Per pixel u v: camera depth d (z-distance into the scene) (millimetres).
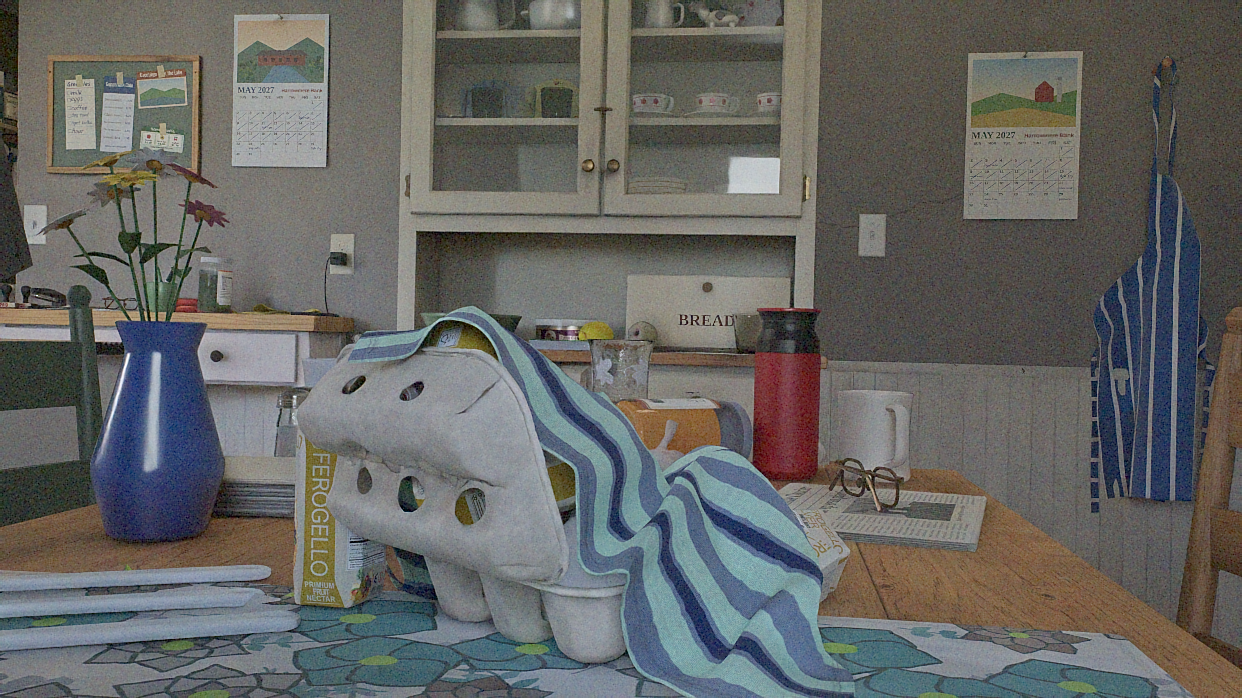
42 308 2991
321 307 3152
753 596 523
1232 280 2821
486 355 459
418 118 2774
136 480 767
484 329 480
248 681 480
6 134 5157
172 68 3197
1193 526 1153
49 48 3260
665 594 497
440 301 3091
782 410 1208
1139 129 2849
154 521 777
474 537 458
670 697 468
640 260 3013
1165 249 2751
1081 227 2869
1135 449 2767
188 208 860
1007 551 831
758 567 528
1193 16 2830
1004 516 1001
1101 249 2863
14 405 1222
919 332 2926
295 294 3163
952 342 2914
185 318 2910
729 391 2557
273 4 3166
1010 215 2883
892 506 970
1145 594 2856
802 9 2642
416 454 469
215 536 814
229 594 602
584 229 2738
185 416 789
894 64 2931
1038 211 2873
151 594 598
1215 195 2825
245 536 816
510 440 453
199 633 538
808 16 2660
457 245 3083
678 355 2558
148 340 784
